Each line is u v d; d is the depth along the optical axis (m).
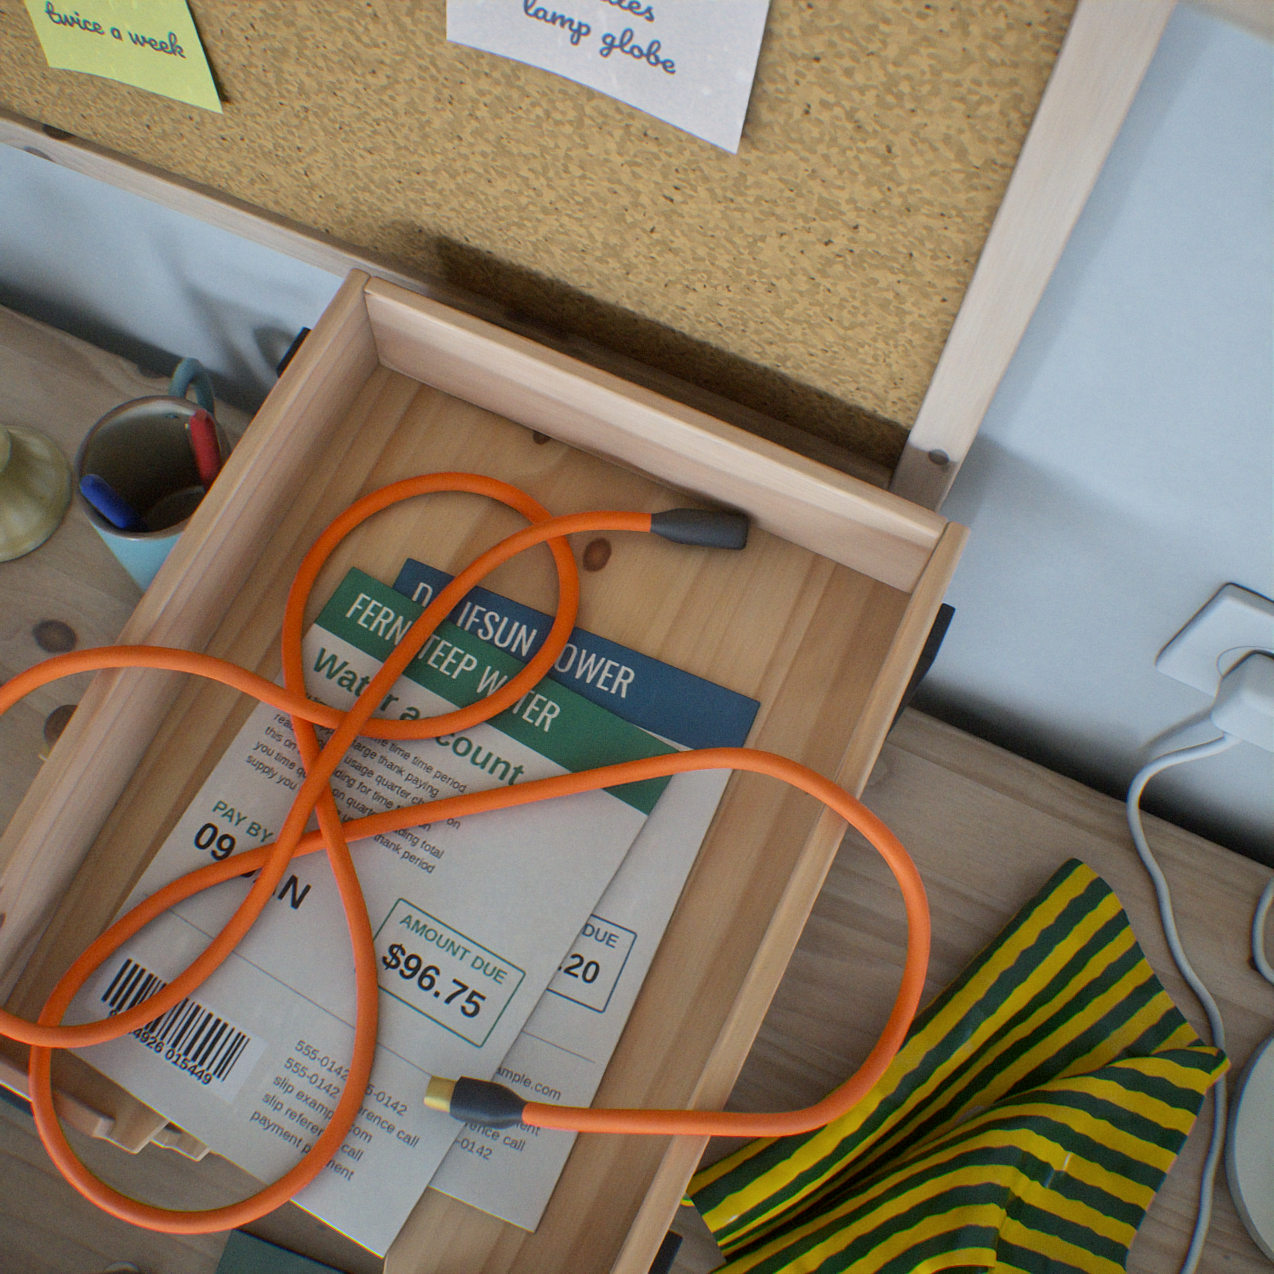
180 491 0.801
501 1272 0.498
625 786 0.558
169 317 0.803
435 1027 0.523
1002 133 0.406
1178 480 0.532
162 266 0.749
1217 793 0.749
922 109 0.412
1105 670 0.687
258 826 0.546
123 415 0.719
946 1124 0.696
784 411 0.591
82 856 0.539
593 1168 0.512
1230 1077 0.719
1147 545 0.579
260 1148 0.505
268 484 0.565
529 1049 0.524
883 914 0.744
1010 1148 0.646
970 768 0.773
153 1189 0.680
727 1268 0.658
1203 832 0.801
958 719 0.814
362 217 0.599
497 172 0.531
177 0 0.512
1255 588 0.569
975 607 0.690
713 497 0.595
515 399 0.595
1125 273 0.450
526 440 0.612
